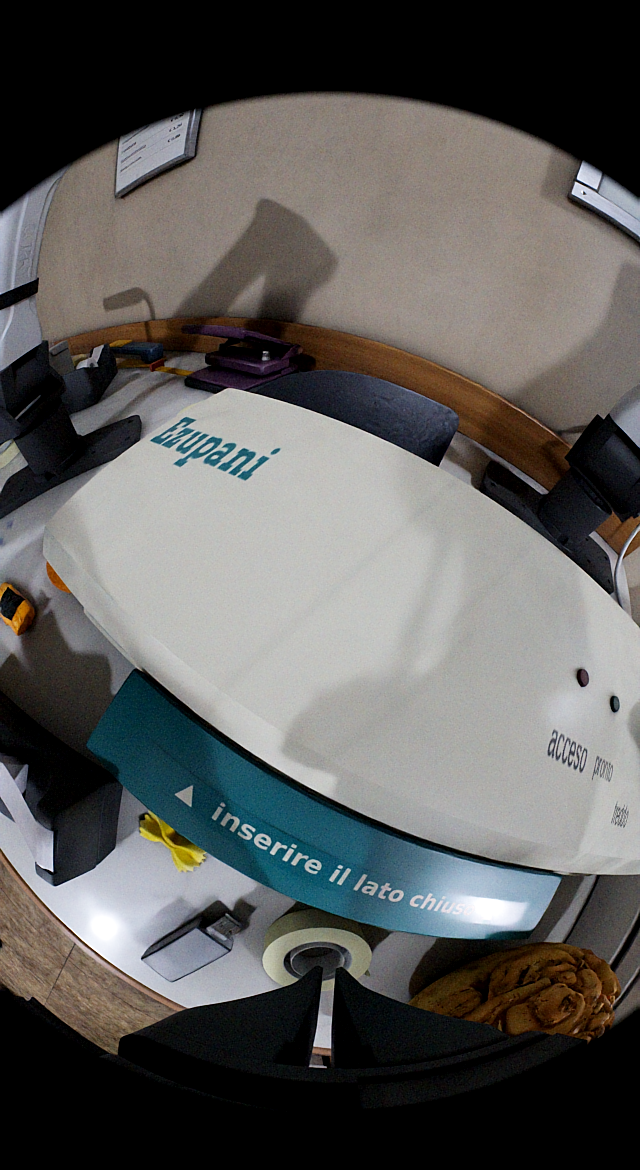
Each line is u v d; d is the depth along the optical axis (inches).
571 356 5.89
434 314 7.78
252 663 2.47
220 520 3.10
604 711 2.68
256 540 3.03
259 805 3.29
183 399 10.28
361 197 3.41
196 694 2.43
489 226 2.91
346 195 3.42
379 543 3.24
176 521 3.02
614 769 2.29
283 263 7.56
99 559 2.67
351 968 2.49
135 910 2.83
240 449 3.71
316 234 5.73
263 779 3.46
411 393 5.80
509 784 2.21
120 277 8.38
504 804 2.11
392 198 3.15
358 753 2.25
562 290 3.76
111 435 8.18
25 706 4.26
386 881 2.91
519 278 4.43
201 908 3.29
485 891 2.79
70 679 4.90
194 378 10.40
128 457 3.46
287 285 8.74
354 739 2.30
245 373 10.71
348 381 6.17
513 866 3.11
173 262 7.69
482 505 3.91
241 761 3.53
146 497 3.13
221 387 10.14
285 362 10.53
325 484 3.56
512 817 2.05
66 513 2.88
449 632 2.87
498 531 3.71
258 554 2.96
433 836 2.17
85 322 12.73
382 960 2.99
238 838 3.01
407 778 2.19
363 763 2.22
